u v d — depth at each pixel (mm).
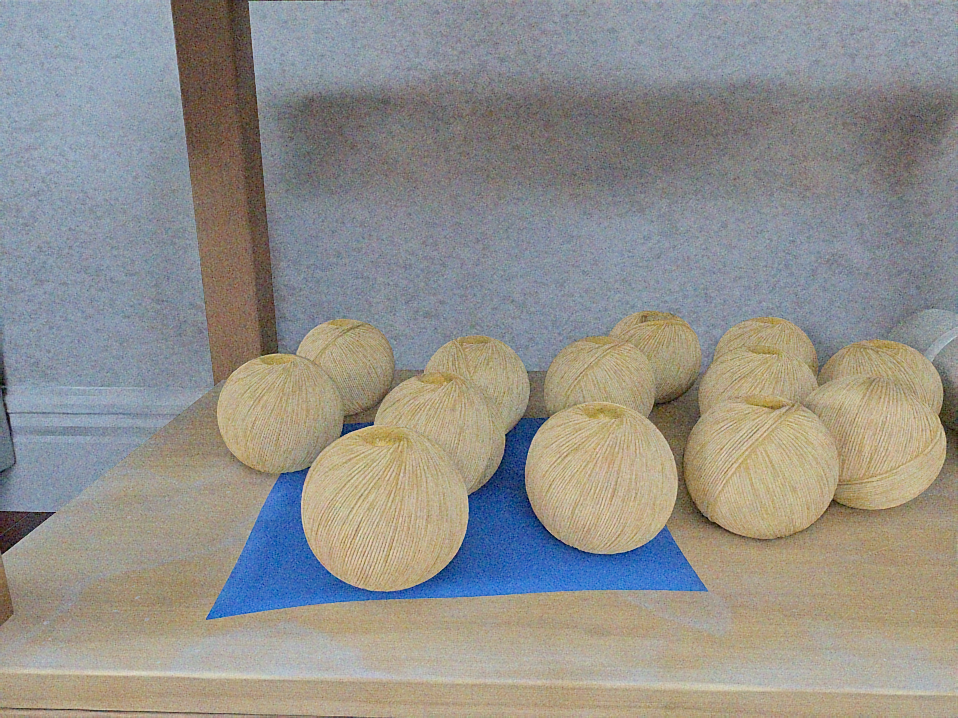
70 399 882
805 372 516
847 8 739
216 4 630
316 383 497
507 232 817
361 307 848
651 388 545
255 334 716
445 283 837
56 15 767
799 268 817
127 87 786
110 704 323
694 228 809
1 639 340
